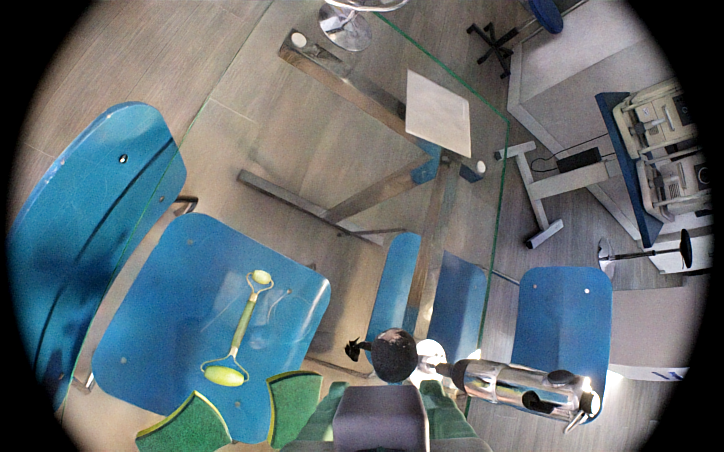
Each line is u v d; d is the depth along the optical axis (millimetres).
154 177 403
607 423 2244
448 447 111
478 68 2045
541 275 886
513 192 1983
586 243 2415
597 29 1647
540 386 294
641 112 1254
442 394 205
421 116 605
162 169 409
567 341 773
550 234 2021
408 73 609
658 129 1222
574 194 2441
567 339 775
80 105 902
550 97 1921
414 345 351
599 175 1612
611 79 1640
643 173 1294
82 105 905
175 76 1076
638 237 3002
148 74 1028
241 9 1250
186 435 308
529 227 2010
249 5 1272
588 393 264
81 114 901
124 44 995
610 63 1553
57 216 272
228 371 350
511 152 1944
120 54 985
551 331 813
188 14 1130
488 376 346
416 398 111
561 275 842
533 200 1997
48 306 299
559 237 2195
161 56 1059
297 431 367
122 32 995
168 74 1064
